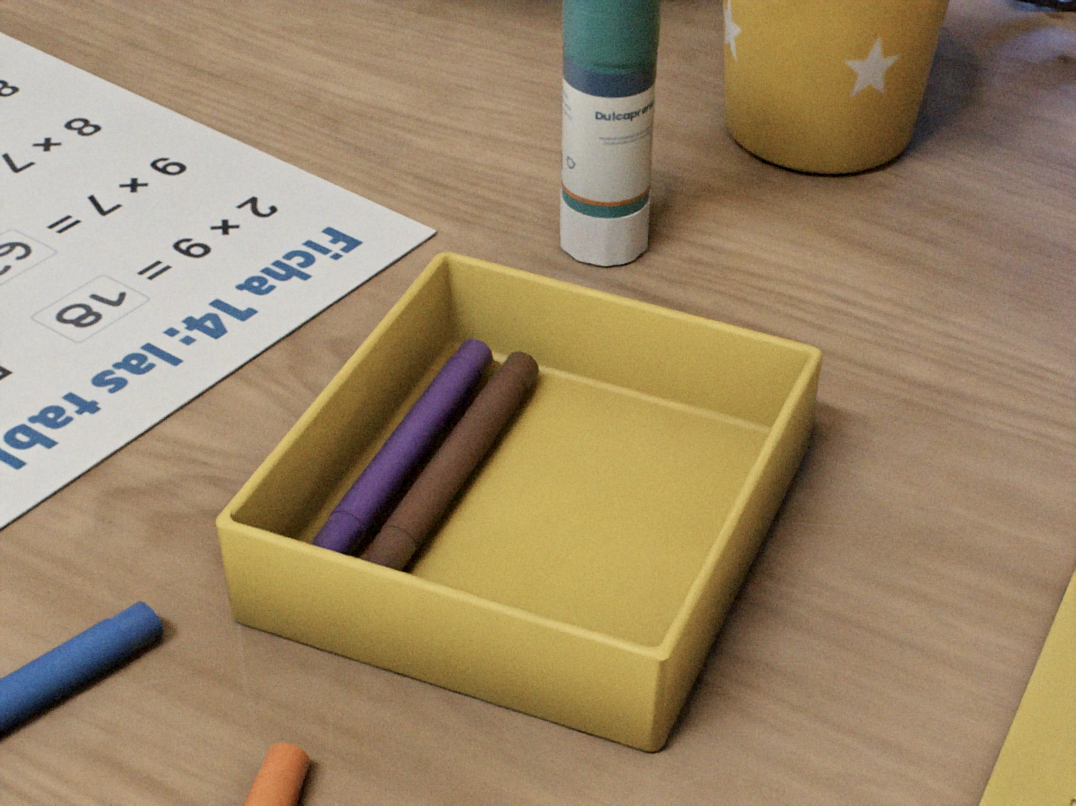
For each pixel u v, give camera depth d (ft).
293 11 1.926
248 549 1.207
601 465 1.401
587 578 1.309
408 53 1.875
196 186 1.664
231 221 1.626
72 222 1.610
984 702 1.255
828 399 1.493
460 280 1.454
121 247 1.587
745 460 1.415
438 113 1.791
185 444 1.407
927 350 1.550
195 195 1.653
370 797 1.164
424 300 1.425
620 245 1.599
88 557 1.310
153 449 1.400
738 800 1.179
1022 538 1.381
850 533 1.374
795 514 1.387
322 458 1.323
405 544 1.287
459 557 1.317
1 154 1.683
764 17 1.639
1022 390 1.516
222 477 1.381
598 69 1.478
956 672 1.274
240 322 1.518
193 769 1.173
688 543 1.342
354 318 1.538
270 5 1.932
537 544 1.332
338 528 1.288
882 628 1.302
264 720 1.207
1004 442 1.464
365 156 1.726
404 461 1.351
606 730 1.200
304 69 1.838
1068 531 1.390
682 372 1.436
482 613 1.166
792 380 1.403
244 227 1.621
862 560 1.353
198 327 1.510
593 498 1.373
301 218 1.636
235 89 1.802
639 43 1.467
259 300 1.542
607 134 1.518
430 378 1.468
